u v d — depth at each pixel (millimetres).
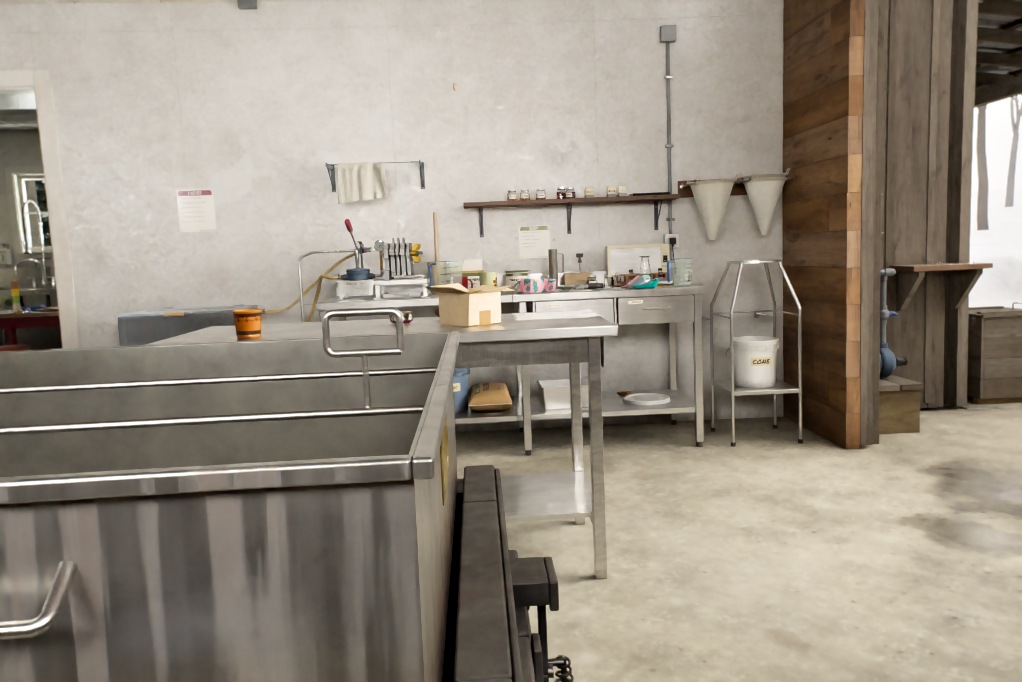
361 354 745
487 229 4876
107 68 4682
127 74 4690
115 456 741
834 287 4282
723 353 5023
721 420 5037
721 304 4990
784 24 4811
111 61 4679
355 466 482
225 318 4311
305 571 501
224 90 4723
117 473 479
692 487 3679
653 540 3040
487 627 753
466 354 2614
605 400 4683
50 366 1226
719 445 4420
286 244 4830
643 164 4878
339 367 1246
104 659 501
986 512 3226
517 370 4883
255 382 991
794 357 4861
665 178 4893
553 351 2626
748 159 4904
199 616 501
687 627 2347
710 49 4826
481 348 2614
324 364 1245
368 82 4755
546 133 4832
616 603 2519
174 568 497
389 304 4209
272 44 4709
